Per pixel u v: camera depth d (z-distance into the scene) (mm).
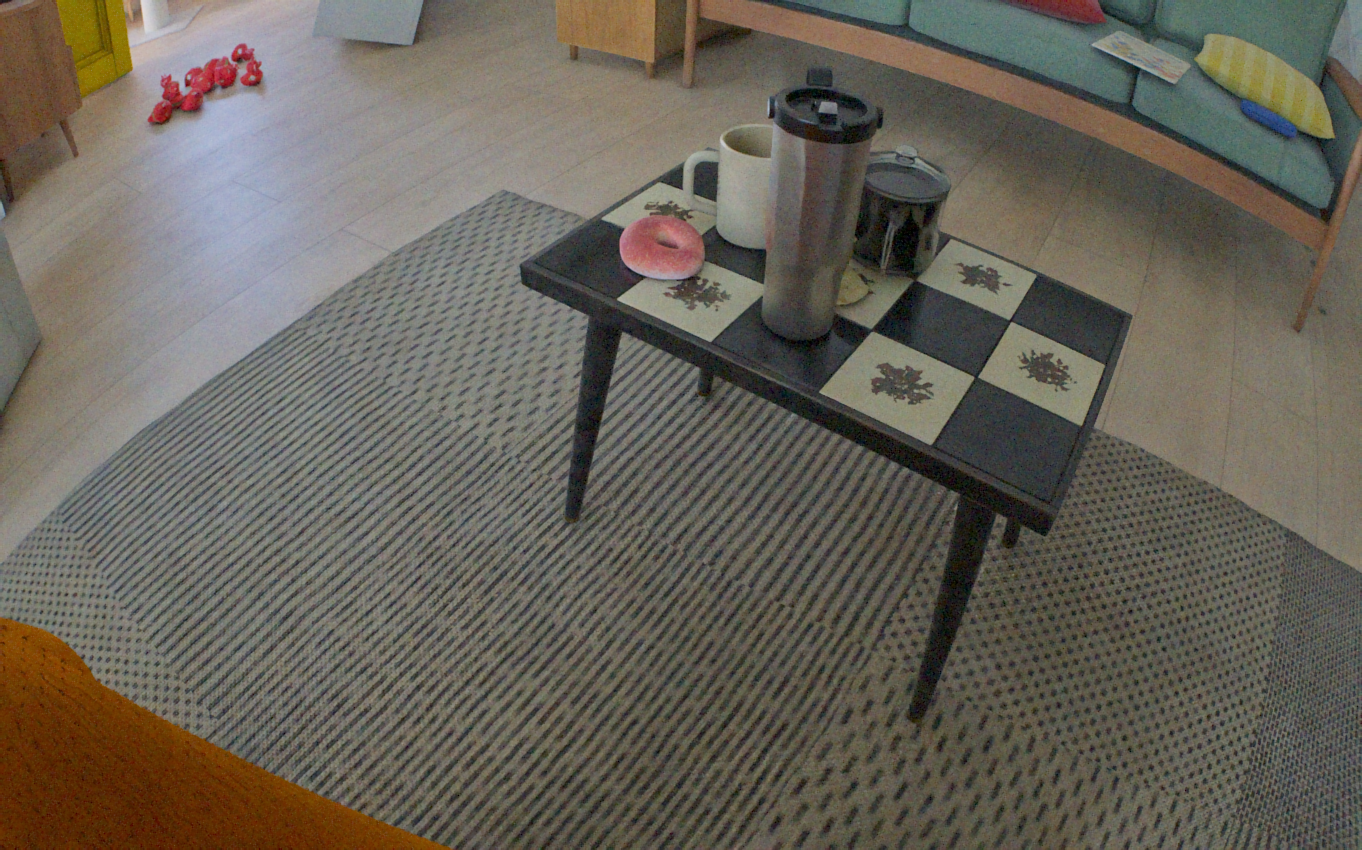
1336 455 1232
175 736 263
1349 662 889
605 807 827
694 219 915
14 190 1988
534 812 819
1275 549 1067
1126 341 1449
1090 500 1151
